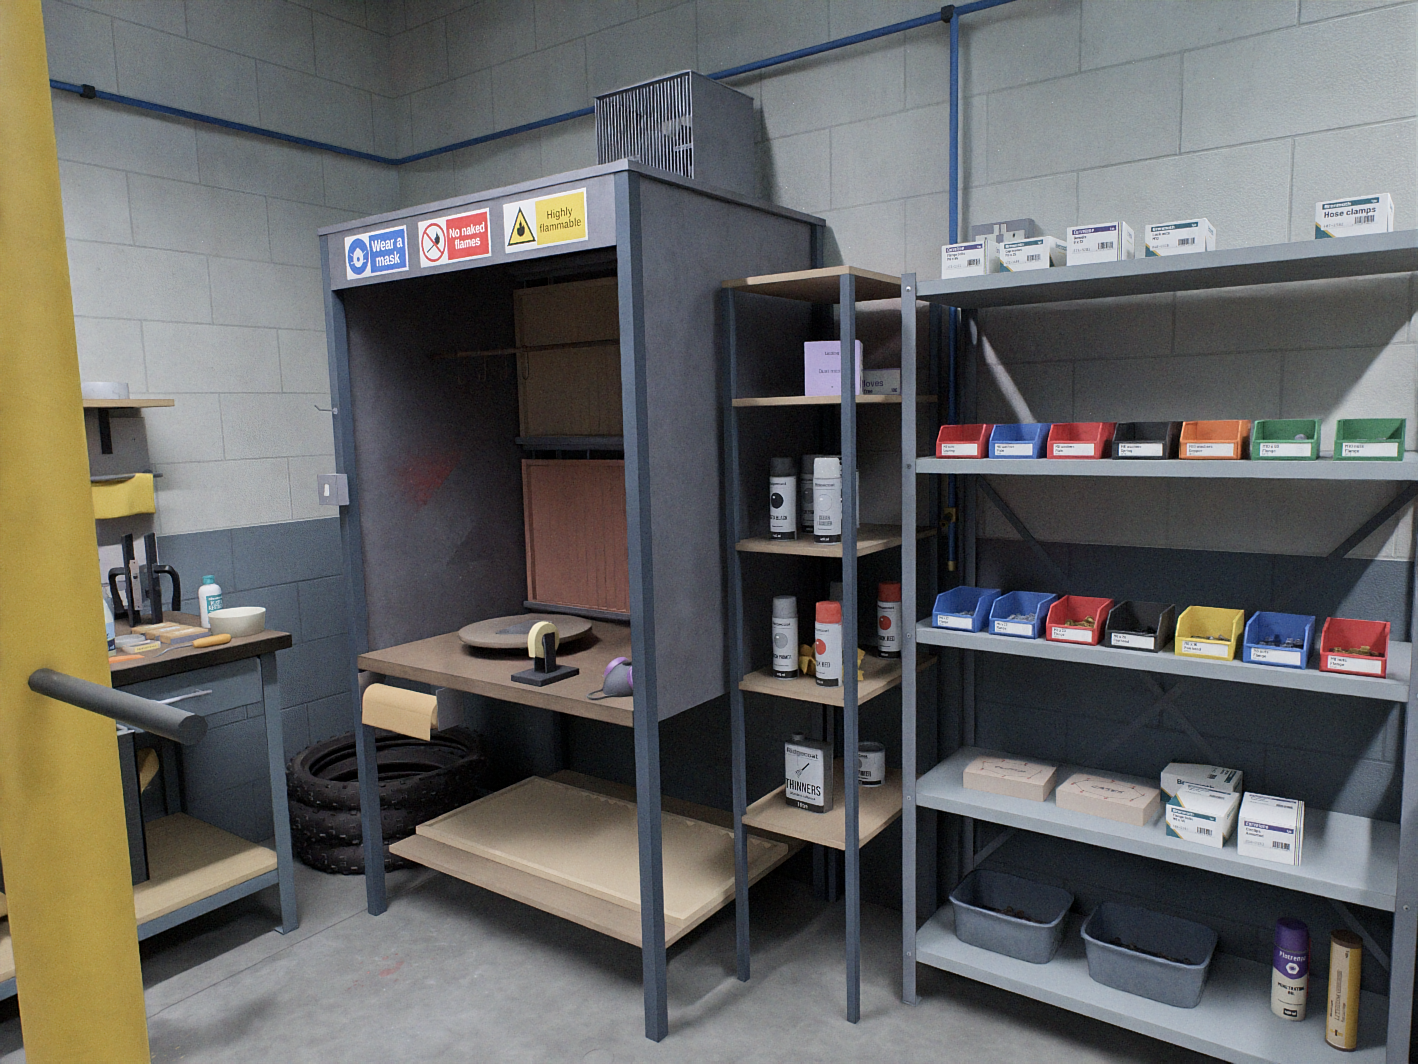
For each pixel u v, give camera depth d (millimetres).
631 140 2882
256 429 3366
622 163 2050
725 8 2859
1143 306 2300
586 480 3142
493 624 2907
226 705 2625
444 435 3046
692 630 2347
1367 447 1768
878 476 2746
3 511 814
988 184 2476
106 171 2943
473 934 2794
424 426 2983
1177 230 1926
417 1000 2482
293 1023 2399
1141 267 1924
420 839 2969
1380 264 1869
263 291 3362
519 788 3304
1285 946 2066
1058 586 2490
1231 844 2025
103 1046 888
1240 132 2147
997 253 2188
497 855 2799
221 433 3268
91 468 2919
